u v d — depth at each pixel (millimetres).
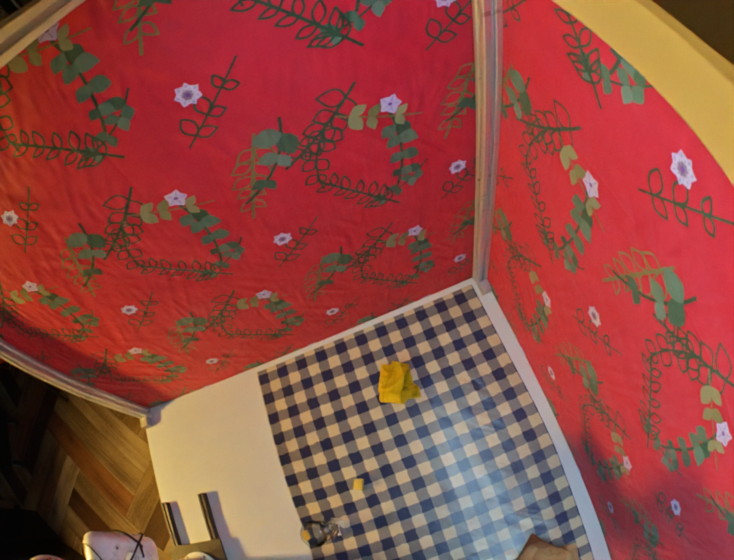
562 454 907
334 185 679
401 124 616
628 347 504
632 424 547
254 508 990
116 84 400
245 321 936
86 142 442
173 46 395
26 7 257
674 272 356
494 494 902
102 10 313
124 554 618
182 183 564
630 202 394
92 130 433
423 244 921
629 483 597
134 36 362
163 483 1056
